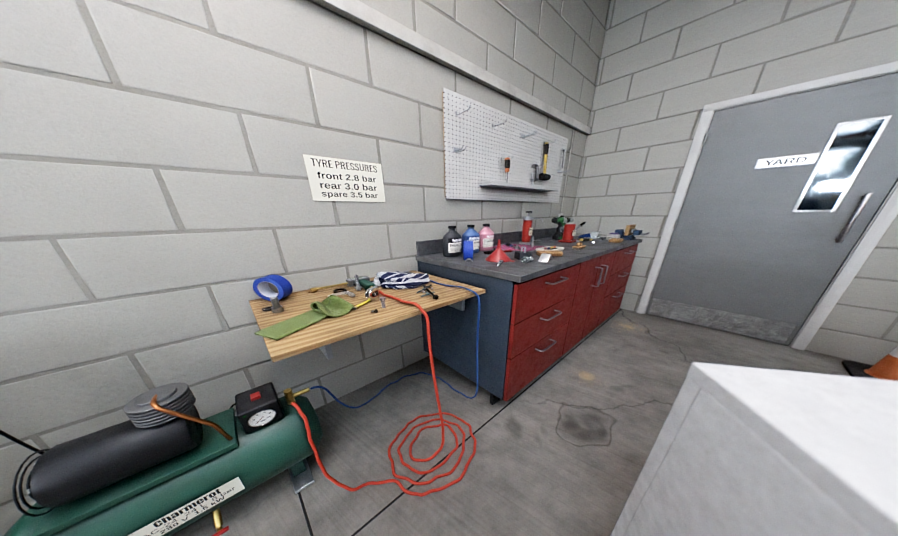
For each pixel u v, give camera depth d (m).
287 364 1.040
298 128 0.839
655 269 2.069
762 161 1.535
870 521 0.164
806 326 1.584
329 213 0.979
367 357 1.300
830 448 0.200
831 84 1.303
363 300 0.865
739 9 1.445
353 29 0.861
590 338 1.817
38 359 0.628
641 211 2.039
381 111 0.997
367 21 0.855
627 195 2.078
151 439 0.586
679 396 0.336
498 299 0.976
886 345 1.405
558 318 1.256
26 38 0.507
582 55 1.784
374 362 1.340
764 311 1.704
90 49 0.556
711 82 1.593
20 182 0.547
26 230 0.568
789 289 1.600
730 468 0.259
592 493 0.817
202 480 0.642
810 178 1.430
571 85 1.800
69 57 0.543
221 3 0.657
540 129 1.669
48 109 0.544
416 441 1.014
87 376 0.690
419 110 1.102
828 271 1.475
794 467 0.207
